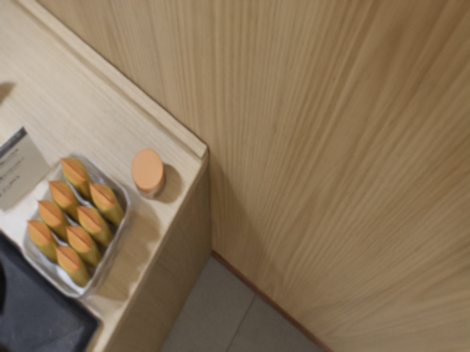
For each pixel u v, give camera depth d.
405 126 0.549
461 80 0.446
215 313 1.832
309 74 0.597
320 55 0.556
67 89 1.046
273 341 1.823
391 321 1.085
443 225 0.649
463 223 0.615
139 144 1.035
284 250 1.217
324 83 0.591
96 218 0.893
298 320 1.750
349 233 0.875
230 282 1.844
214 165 1.085
